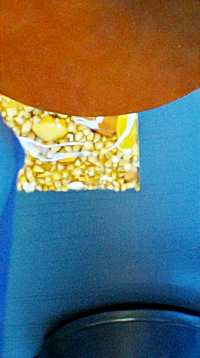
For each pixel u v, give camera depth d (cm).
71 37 15.0
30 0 14.5
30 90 15.8
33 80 15.6
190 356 26.2
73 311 27.9
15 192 5.2
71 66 15.4
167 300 27.2
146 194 22.6
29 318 28.3
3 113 18.1
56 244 24.7
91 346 26.6
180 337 26.5
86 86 15.7
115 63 15.3
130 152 19.1
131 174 19.9
